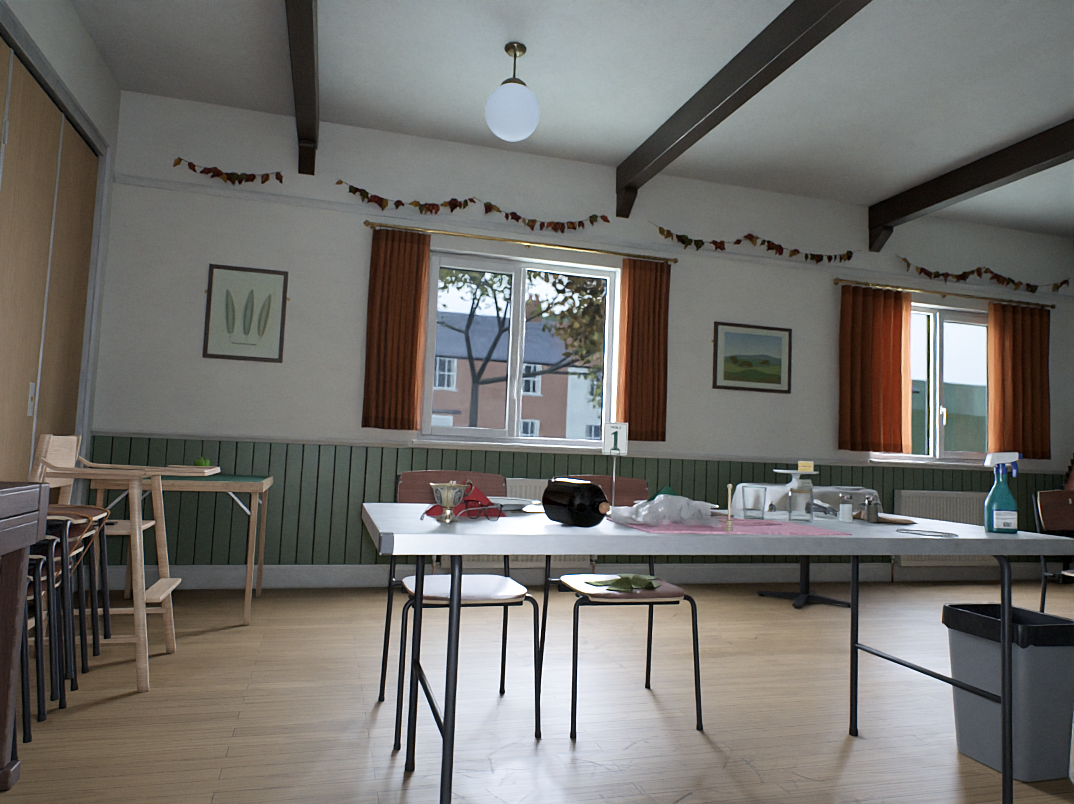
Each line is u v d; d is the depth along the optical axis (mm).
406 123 4817
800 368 5744
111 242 4447
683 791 2028
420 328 4843
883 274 5993
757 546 1686
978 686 2314
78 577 2479
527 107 3721
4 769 1883
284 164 4754
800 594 4824
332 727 2379
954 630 2404
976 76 3949
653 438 5253
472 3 3485
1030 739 2179
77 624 3517
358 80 4271
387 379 4755
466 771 2097
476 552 1505
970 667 2343
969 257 6277
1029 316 6297
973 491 6133
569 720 2528
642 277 5309
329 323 4774
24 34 3170
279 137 4755
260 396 4630
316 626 3667
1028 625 2177
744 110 4444
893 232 6070
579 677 3014
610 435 2071
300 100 4116
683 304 5494
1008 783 1936
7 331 3249
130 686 2686
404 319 4809
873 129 4625
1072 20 3425
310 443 4684
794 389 5718
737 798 1999
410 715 2093
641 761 2214
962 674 2372
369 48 3920
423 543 1477
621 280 5365
